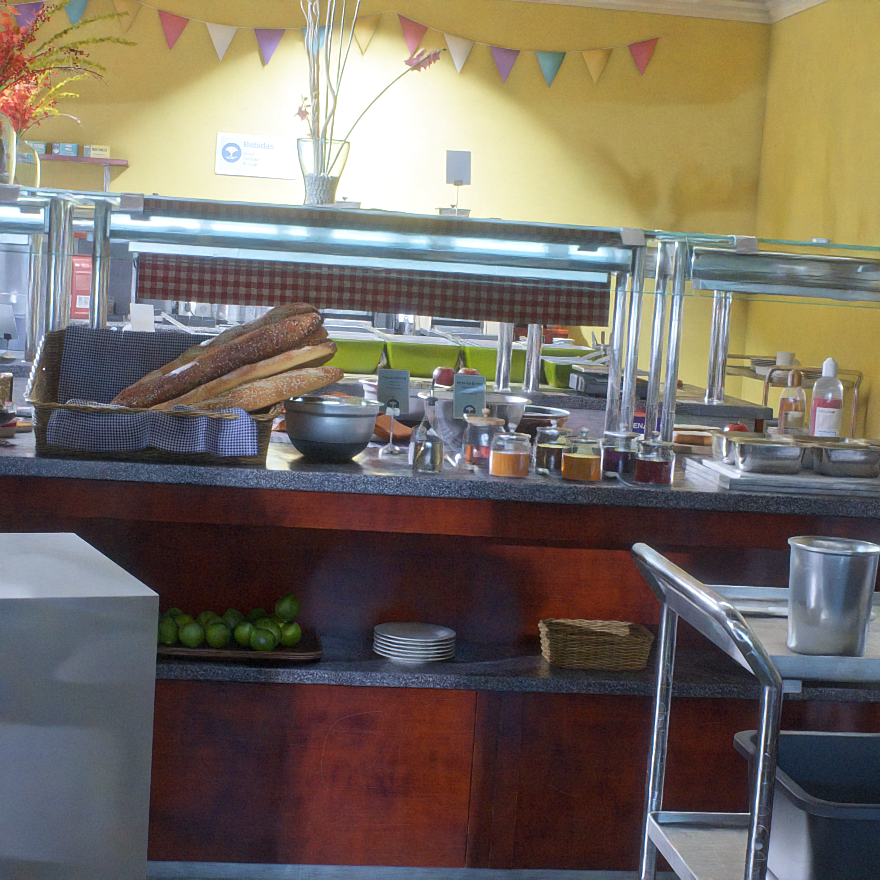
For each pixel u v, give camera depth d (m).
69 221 5.569
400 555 3.900
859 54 8.365
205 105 9.419
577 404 5.721
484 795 3.678
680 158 9.776
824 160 8.784
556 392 5.857
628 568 3.969
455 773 3.665
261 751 3.608
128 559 3.825
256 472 3.508
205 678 3.546
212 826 3.612
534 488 3.583
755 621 2.242
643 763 3.714
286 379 3.585
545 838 3.706
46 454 3.514
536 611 3.954
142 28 9.333
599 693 3.655
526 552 3.935
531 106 9.640
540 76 9.627
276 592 3.874
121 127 9.377
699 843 2.342
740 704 3.727
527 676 3.643
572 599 3.961
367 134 9.545
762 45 9.763
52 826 2.226
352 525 3.575
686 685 3.676
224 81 9.417
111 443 3.500
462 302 4.304
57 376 3.845
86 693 2.223
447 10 9.524
